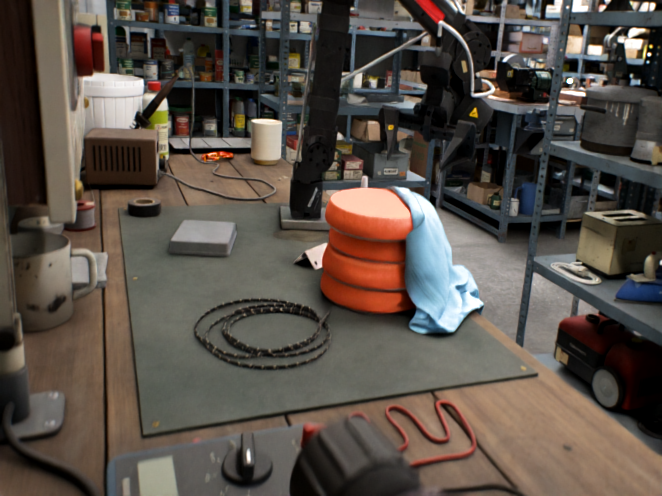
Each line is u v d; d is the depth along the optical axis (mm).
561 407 635
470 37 1036
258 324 753
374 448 205
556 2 6238
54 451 523
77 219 1034
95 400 593
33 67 523
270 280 885
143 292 819
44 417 555
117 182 1292
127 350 683
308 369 662
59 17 510
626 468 552
